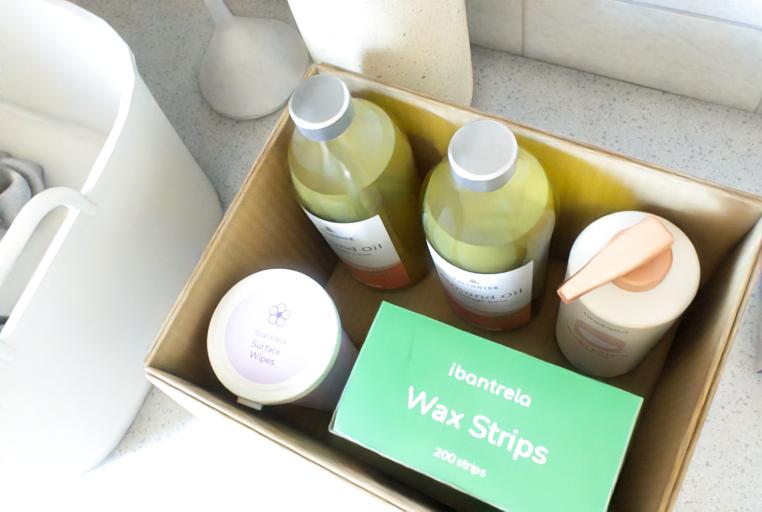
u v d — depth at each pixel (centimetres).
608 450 29.8
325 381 41.9
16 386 42.1
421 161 49.7
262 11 71.0
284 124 42.7
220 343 40.9
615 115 59.0
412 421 32.0
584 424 30.4
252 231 43.9
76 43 52.1
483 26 61.1
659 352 51.4
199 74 69.0
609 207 42.5
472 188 34.5
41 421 45.9
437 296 56.4
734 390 49.8
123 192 45.5
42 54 57.4
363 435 32.4
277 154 43.2
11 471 46.4
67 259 42.3
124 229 46.9
